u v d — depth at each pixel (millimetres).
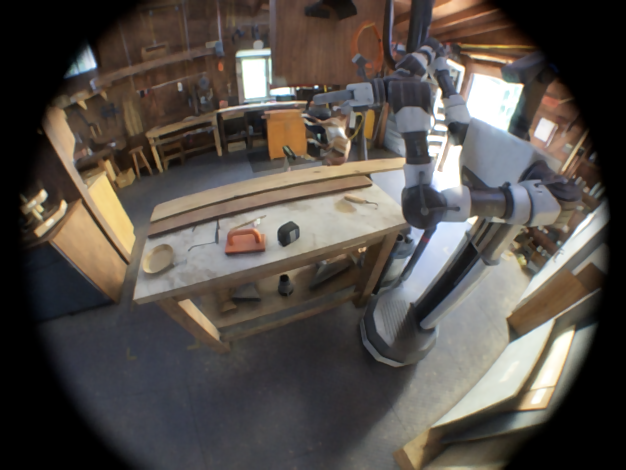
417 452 687
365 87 330
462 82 2223
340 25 649
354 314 1430
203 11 1822
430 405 907
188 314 739
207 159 3487
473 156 465
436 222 375
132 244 1818
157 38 1811
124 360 970
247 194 943
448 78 487
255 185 996
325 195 971
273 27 607
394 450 729
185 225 781
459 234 2100
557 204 226
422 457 659
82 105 1754
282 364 1157
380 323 1124
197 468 595
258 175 2916
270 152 3111
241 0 1887
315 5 498
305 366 1154
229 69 2797
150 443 627
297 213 865
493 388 701
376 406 950
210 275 623
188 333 1239
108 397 741
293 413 928
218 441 743
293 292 1275
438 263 1780
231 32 2290
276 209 883
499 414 564
